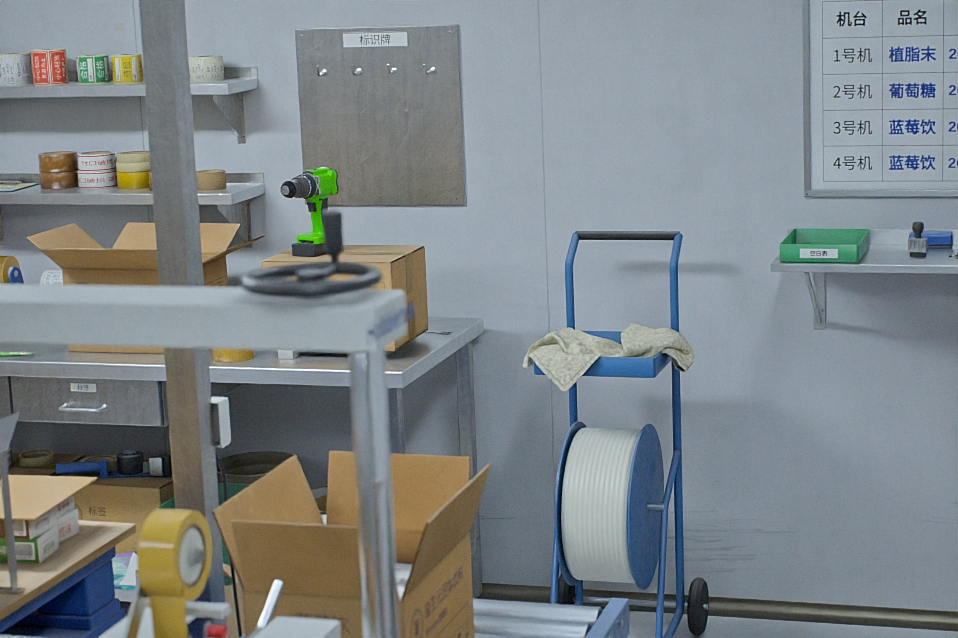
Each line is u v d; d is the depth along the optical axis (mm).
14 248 5583
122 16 5343
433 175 5159
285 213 5317
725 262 4988
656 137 4976
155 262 4769
